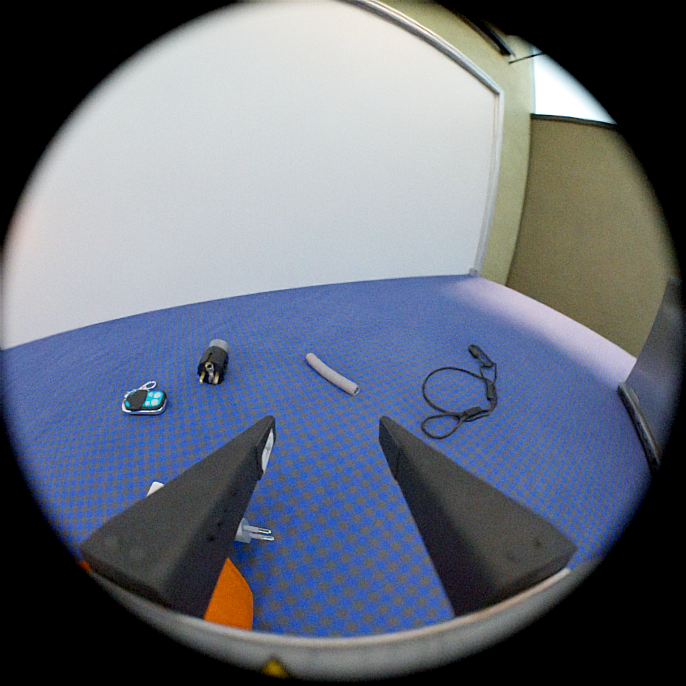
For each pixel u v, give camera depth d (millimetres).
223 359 299
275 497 182
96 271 355
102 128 227
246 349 373
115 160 281
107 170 281
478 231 901
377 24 328
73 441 167
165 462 188
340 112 453
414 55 419
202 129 345
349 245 648
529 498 172
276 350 378
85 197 277
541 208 1198
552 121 861
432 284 769
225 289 537
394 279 769
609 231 832
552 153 976
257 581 116
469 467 215
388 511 178
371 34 345
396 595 113
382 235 684
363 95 449
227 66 286
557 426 254
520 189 1224
